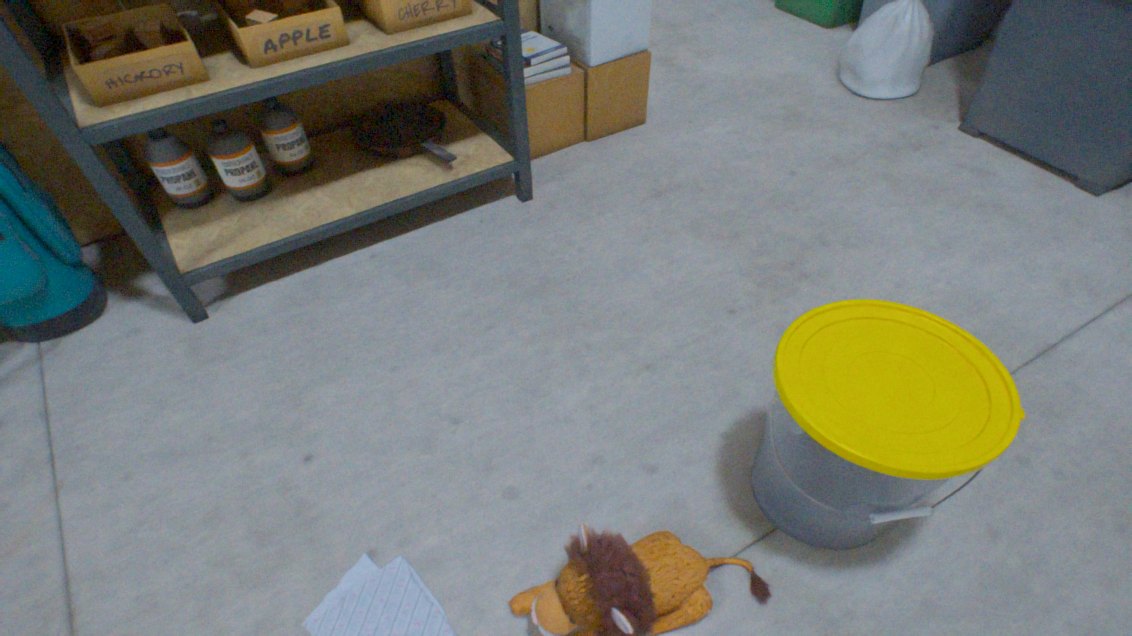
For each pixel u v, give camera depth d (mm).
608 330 1488
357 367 1428
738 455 1254
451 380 1398
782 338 969
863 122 2095
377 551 1136
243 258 1484
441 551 1134
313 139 1824
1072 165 1805
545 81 1817
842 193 1830
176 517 1188
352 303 1568
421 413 1339
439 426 1316
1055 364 1389
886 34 2069
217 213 1594
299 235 1531
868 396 908
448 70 1890
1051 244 1660
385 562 1122
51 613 1072
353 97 1849
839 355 959
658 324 1497
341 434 1307
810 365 950
